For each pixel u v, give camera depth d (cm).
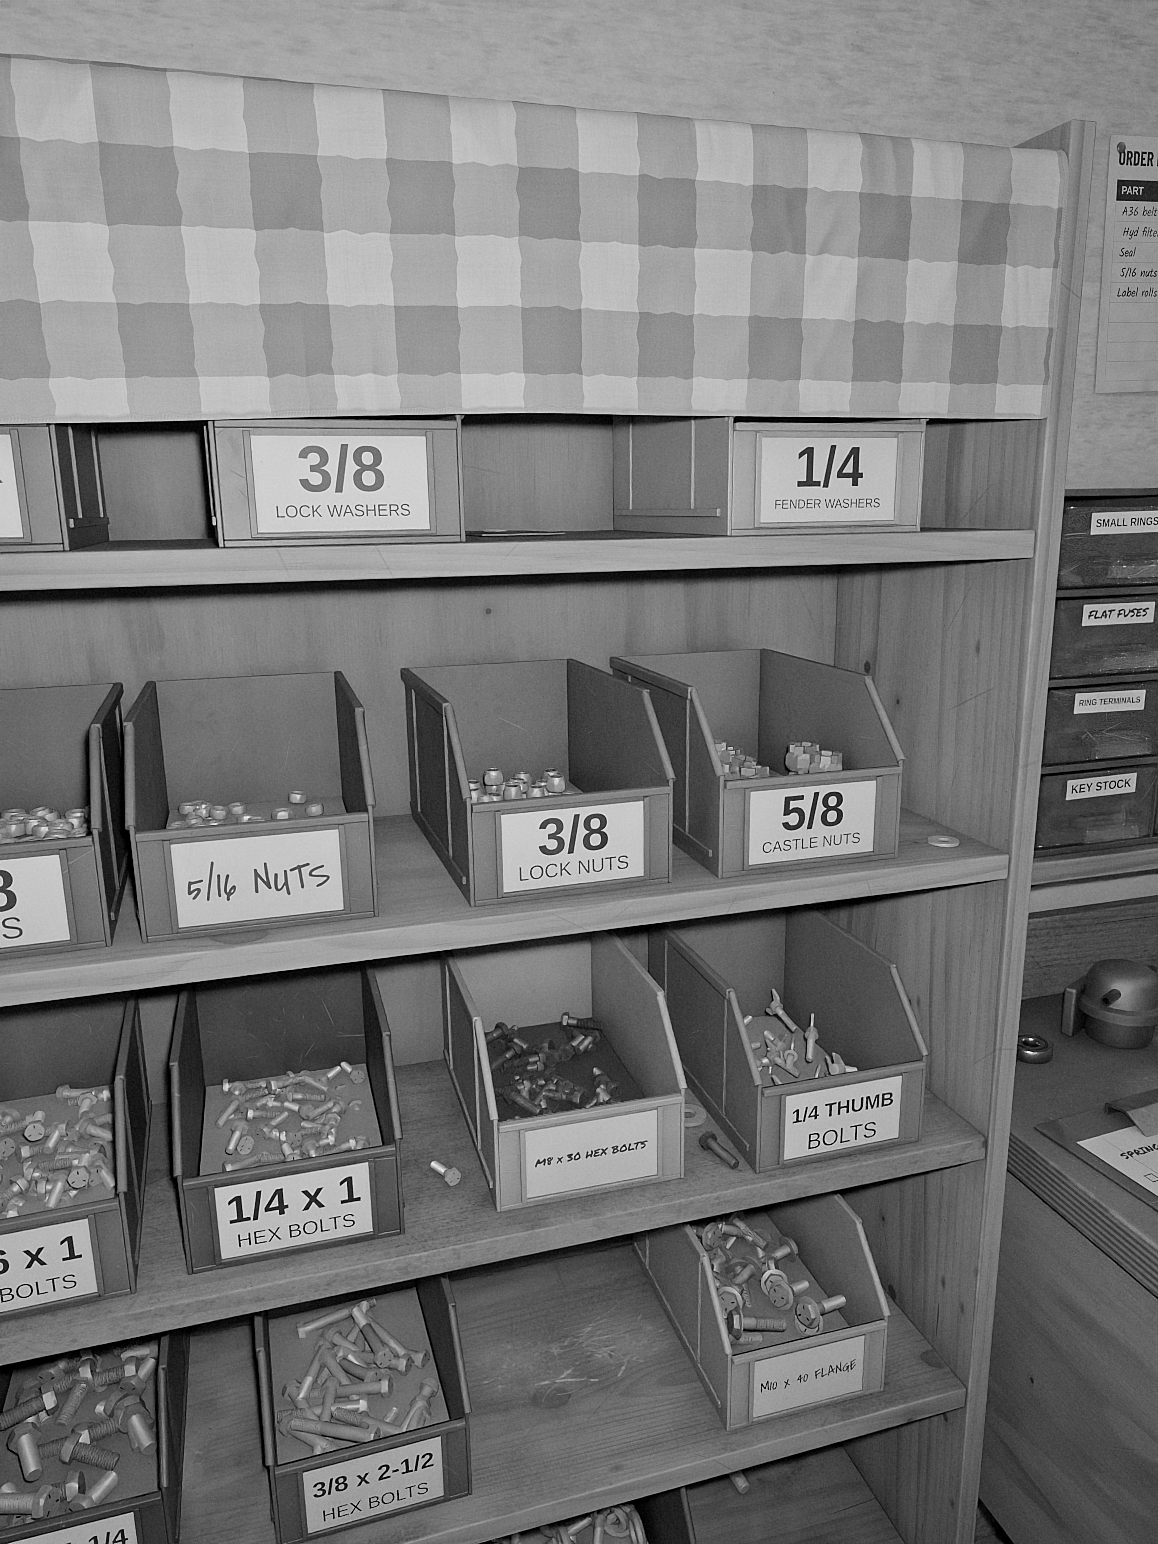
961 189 67.1
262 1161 80.5
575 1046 94.0
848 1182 82.3
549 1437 86.4
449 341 60.8
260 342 57.8
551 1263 106.3
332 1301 99.7
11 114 52.4
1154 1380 80.7
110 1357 92.4
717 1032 86.0
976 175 67.2
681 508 76.6
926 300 68.1
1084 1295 87.1
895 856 79.3
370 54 80.4
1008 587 77.8
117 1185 68.0
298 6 78.4
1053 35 95.3
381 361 60.2
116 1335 68.0
